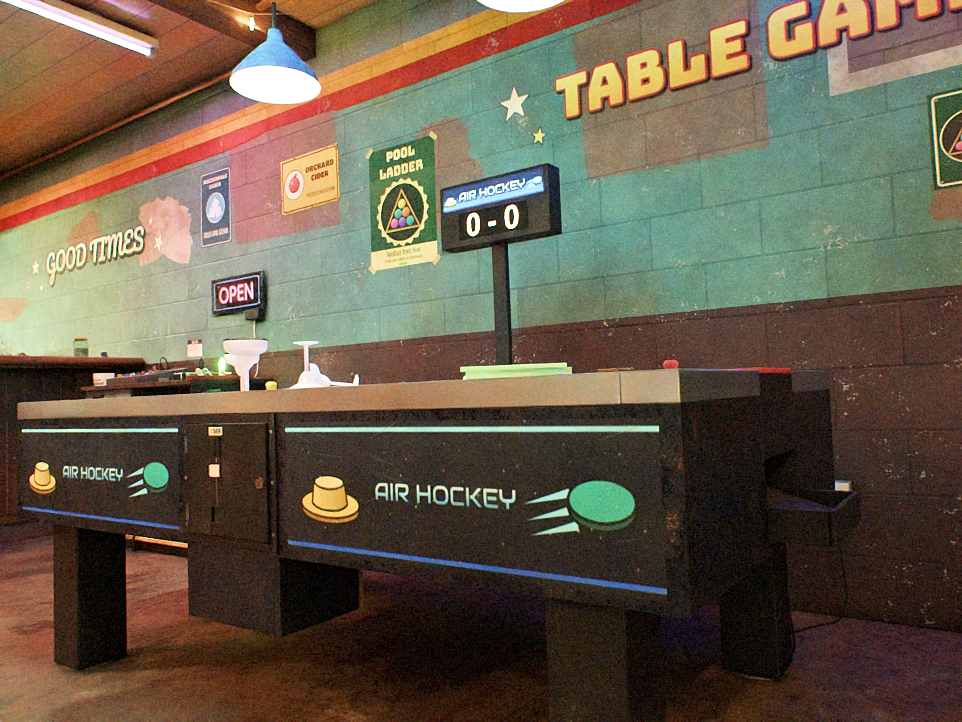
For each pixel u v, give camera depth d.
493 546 1.247
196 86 4.517
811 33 2.469
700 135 2.683
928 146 2.269
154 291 4.751
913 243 2.288
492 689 1.909
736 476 1.262
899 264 2.309
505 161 3.180
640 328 2.806
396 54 3.560
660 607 1.075
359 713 1.796
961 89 2.220
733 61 2.618
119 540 2.260
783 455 1.651
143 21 3.752
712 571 1.132
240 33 3.611
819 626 2.303
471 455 1.277
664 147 2.762
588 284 2.938
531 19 3.115
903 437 2.295
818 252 2.446
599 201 2.916
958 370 2.214
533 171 2.527
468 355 3.278
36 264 5.708
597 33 2.933
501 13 3.205
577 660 1.202
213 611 1.697
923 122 2.278
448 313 3.348
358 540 1.431
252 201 4.183
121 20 3.735
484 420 1.262
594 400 1.142
